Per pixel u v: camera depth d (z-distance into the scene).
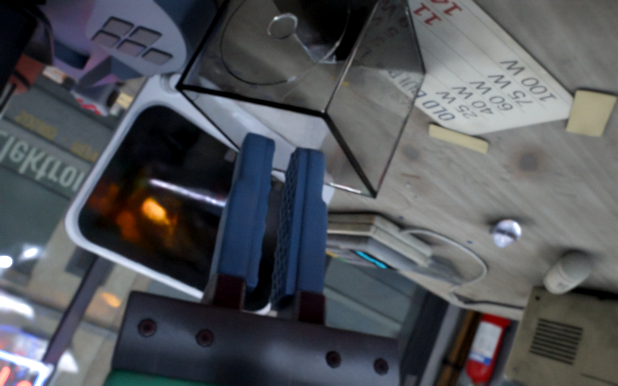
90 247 0.372
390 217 0.553
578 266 0.401
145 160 0.380
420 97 0.287
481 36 0.217
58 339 1.755
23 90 0.468
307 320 0.142
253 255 0.149
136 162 0.376
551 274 0.438
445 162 0.358
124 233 0.380
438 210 0.463
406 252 0.564
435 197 0.434
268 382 0.123
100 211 0.367
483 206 0.406
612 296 0.483
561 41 0.200
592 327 0.465
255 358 0.125
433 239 0.563
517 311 0.744
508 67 0.228
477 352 2.484
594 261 0.415
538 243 0.432
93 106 0.483
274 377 0.125
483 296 0.744
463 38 0.223
